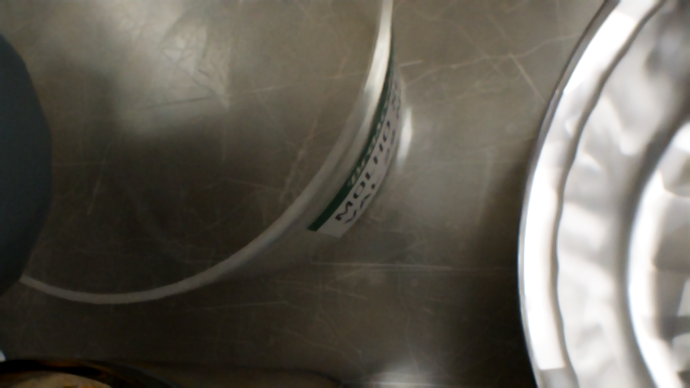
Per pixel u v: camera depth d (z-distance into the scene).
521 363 0.178
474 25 0.184
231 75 0.211
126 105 0.224
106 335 0.226
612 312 0.162
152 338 0.219
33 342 0.237
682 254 0.164
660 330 0.166
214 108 0.213
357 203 0.168
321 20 0.201
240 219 0.209
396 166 0.191
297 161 0.202
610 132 0.147
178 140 0.217
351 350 0.195
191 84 0.216
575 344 0.143
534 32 0.179
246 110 0.209
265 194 0.206
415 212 0.189
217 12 0.213
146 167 0.222
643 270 0.168
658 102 0.155
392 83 0.149
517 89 0.180
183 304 0.215
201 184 0.214
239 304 0.208
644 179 0.167
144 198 0.222
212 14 0.214
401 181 0.191
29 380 0.103
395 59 0.153
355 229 0.195
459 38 0.186
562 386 0.138
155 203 0.220
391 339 0.191
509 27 0.181
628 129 0.152
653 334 0.167
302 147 0.202
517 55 0.180
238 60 0.210
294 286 0.202
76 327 0.230
